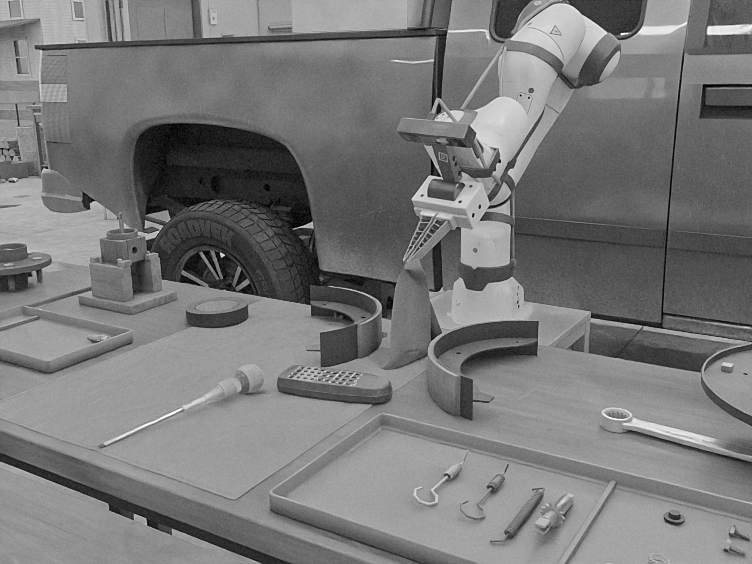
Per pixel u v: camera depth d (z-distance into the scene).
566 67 1.585
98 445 0.974
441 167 1.258
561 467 0.890
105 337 1.318
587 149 2.316
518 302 1.866
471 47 2.462
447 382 1.048
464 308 1.803
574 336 1.826
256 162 3.317
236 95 2.950
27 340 1.354
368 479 0.883
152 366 1.234
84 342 1.340
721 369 0.980
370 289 4.273
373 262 2.829
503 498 0.840
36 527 0.804
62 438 0.996
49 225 6.998
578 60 1.558
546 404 1.079
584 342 1.896
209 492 0.866
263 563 0.870
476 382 1.157
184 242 3.208
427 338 1.253
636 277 2.343
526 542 0.762
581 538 0.759
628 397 1.099
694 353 3.712
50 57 3.543
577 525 0.790
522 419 1.034
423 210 1.275
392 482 0.875
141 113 3.210
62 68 3.485
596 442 0.969
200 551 0.760
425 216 1.269
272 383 1.161
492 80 2.431
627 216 2.303
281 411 1.065
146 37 7.312
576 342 1.906
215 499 0.851
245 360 1.254
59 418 1.052
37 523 0.811
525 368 1.208
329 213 2.844
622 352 3.736
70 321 1.422
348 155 2.752
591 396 1.103
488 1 2.445
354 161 2.746
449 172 1.255
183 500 0.862
